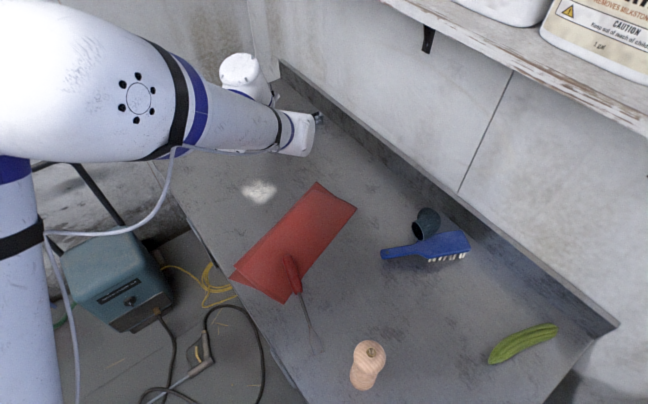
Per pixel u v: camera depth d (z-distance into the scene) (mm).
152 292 1535
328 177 1090
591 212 685
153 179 1662
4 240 320
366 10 908
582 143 637
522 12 461
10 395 359
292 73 1324
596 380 879
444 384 731
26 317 356
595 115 599
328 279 876
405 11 541
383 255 874
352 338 788
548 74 418
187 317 1721
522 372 747
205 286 1814
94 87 235
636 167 586
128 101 255
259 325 803
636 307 703
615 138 591
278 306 832
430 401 712
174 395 1510
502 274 890
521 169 764
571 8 412
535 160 727
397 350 773
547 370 750
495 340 788
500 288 866
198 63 1440
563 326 809
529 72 435
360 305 835
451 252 882
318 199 1030
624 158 594
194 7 1297
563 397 1009
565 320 818
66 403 1487
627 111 373
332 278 878
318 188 1060
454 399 714
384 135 1099
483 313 826
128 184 1596
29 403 378
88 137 248
